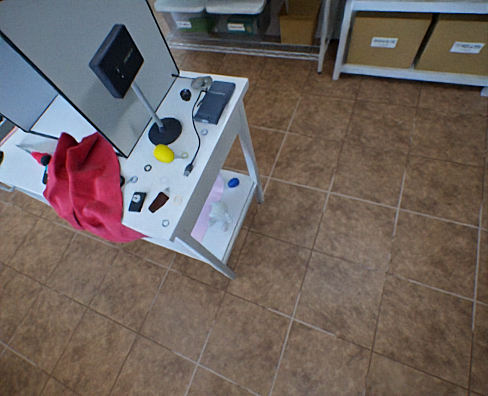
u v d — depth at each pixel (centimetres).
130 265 141.2
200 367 114.8
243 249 133.0
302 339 111.8
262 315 118.7
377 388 100.4
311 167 144.9
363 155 141.9
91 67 45.7
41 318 138.4
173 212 59.0
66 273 146.7
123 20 56.3
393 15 129.3
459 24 121.0
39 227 163.7
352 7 128.4
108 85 49.0
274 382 107.5
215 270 131.3
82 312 135.5
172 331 123.2
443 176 129.0
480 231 116.0
